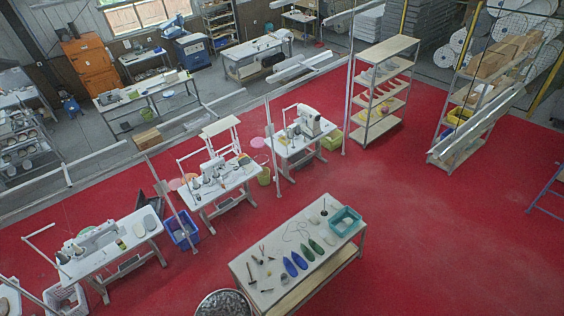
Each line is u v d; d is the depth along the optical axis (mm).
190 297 3995
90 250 3720
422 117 6503
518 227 4389
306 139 5068
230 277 4154
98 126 7233
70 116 7512
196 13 9124
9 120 5900
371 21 8913
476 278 3895
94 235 3672
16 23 6584
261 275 3313
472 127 2162
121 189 5591
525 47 4988
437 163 5320
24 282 4359
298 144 4987
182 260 4406
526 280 3835
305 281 3830
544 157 5365
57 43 7427
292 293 3732
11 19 6507
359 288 3909
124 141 3349
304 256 3440
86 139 6870
